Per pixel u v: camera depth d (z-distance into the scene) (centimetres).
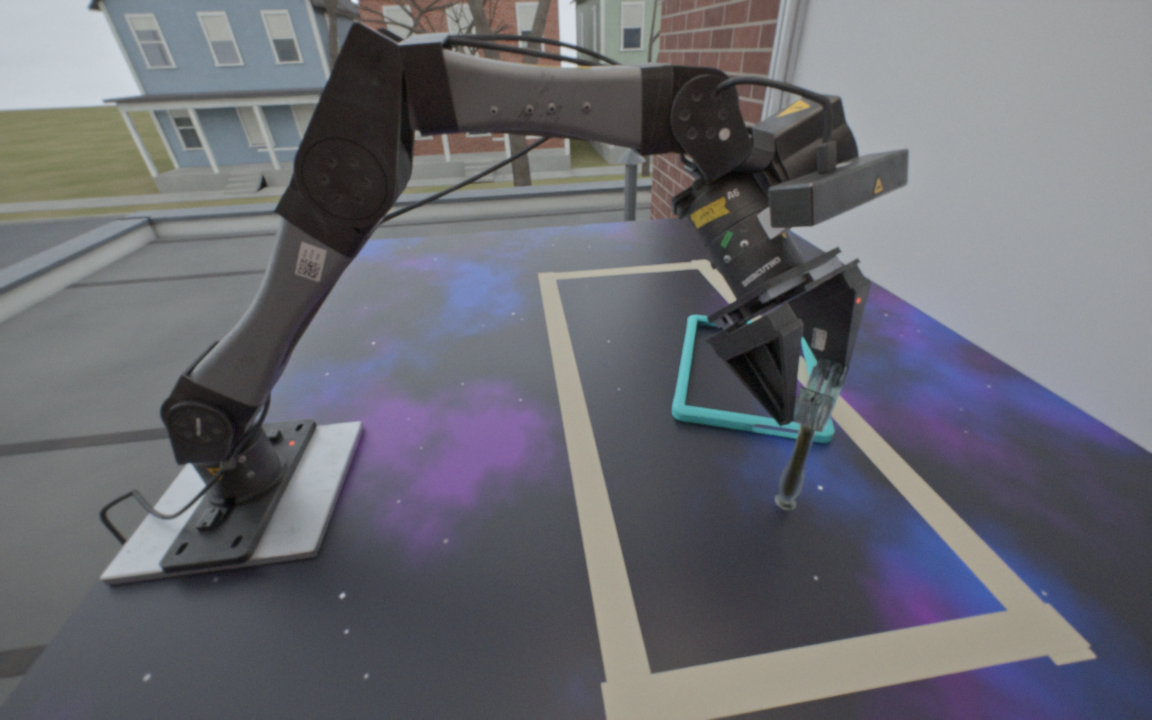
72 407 212.4
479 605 39.5
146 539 44.6
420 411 61.2
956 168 70.7
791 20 102.3
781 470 50.9
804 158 36.3
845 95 92.3
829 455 52.5
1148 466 49.8
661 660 35.5
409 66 28.9
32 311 298.2
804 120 35.3
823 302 40.3
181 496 48.9
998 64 63.2
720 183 37.5
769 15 135.5
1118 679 33.5
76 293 319.9
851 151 36.2
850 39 89.5
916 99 76.4
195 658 36.6
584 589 40.3
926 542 43.1
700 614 38.3
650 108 32.6
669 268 98.1
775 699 33.1
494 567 42.3
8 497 168.8
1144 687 33.1
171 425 40.1
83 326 278.7
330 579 41.9
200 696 34.4
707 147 34.1
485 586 40.9
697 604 39.0
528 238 116.7
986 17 64.1
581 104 31.9
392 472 52.4
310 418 57.3
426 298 89.7
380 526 46.4
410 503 48.7
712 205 37.9
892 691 33.3
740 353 36.9
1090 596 38.5
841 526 44.8
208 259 367.5
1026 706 32.4
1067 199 56.8
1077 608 37.7
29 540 153.0
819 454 52.7
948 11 69.5
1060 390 59.6
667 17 218.0
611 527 45.5
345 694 34.2
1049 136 58.1
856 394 61.4
